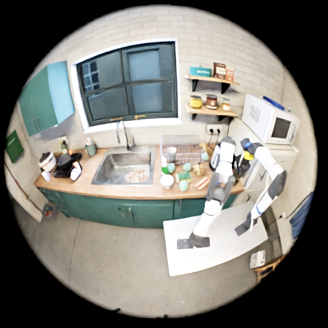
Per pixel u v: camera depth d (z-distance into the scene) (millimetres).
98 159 1223
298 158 705
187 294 787
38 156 1487
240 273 840
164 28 578
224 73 730
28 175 1307
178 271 499
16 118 863
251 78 782
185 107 1068
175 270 506
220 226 683
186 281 941
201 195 861
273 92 798
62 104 832
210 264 503
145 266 1136
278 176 359
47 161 1046
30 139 1242
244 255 1031
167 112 1219
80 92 1022
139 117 1254
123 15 435
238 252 514
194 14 426
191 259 549
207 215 489
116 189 930
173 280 971
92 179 1012
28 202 1194
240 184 871
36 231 1197
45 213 1466
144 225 1345
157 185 943
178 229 709
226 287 740
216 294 696
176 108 1183
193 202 993
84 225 1533
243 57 655
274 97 833
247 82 823
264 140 652
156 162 1132
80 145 1347
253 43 493
